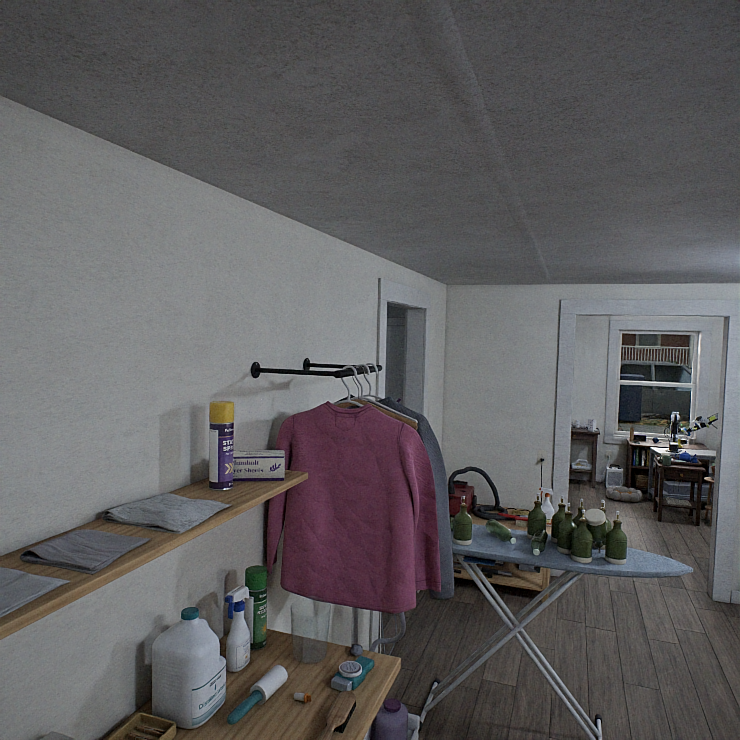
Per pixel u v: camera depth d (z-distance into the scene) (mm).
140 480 1425
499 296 4571
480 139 1211
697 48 814
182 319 1552
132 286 1372
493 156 1323
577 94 978
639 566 2461
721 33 773
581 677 3169
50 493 1178
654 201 1716
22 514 1120
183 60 889
